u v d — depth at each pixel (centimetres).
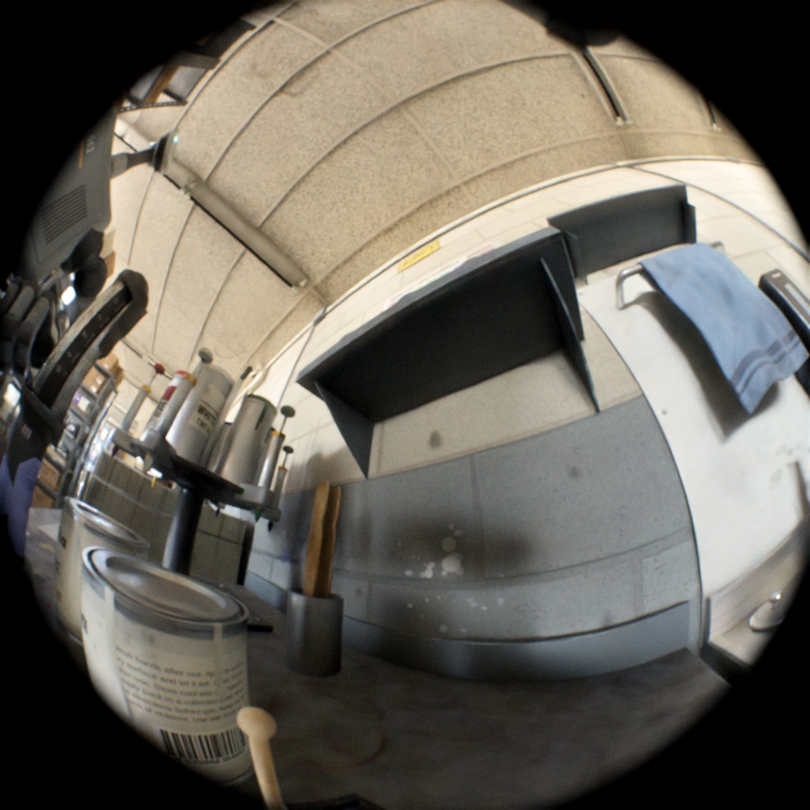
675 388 20.7
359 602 34.0
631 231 28.8
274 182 87.4
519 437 34.8
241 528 64.7
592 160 64.1
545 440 31.8
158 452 21.6
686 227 20.2
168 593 5.9
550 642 15.4
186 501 32.1
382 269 127.0
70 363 5.3
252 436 40.7
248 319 169.5
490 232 79.4
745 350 8.6
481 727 7.1
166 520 43.0
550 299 29.6
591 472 25.4
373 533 40.9
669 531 14.9
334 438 64.9
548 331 34.2
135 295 11.6
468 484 35.8
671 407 20.4
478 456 37.3
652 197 20.1
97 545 5.1
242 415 41.4
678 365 21.2
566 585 20.0
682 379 20.2
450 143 76.3
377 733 6.8
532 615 20.0
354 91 47.1
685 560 11.5
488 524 30.5
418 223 118.3
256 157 70.1
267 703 7.3
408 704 11.8
